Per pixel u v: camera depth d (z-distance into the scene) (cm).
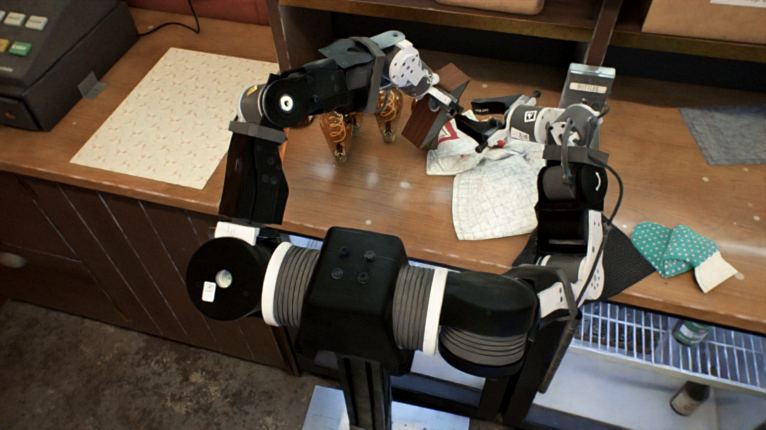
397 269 63.7
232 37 150.3
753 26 92.7
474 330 60.4
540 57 135.9
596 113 81.7
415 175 115.0
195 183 115.8
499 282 64.8
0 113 124.9
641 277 97.0
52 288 179.5
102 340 195.4
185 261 139.2
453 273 66.3
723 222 104.4
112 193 124.4
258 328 158.0
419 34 140.5
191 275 66.7
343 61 73.9
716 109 123.9
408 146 120.6
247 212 67.5
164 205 121.9
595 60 103.0
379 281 61.4
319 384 182.1
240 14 153.3
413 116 100.6
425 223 106.8
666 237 101.3
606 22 97.2
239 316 65.5
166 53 146.4
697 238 98.3
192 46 148.2
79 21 131.3
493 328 59.8
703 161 114.5
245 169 67.0
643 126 121.9
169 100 133.7
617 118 123.9
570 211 78.7
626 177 112.5
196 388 182.9
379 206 110.0
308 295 60.7
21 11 127.6
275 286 64.7
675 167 113.7
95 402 181.3
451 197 110.8
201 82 137.8
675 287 95.8
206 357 189.8
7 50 123.0
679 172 112.8
